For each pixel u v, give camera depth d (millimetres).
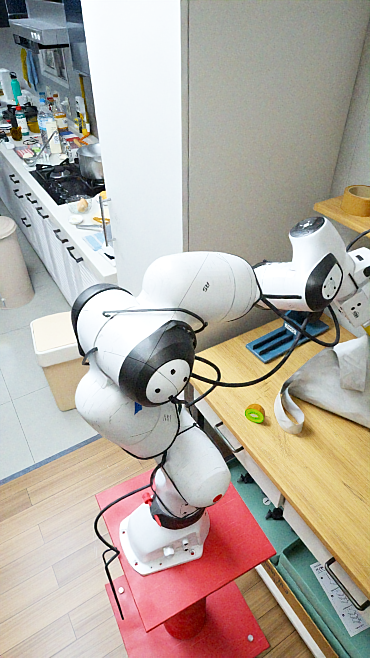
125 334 533
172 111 949
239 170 1092
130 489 1113
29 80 3601
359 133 1172
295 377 1136
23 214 3208
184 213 1080
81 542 1729
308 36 978
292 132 1114
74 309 608
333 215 1135
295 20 939
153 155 1102
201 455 753
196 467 740
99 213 2111
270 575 1452
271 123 1062
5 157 2895
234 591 1577
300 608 1328
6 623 1515
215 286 578
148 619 890
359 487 1007
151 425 643
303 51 994
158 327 534
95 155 2534
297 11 929
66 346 1955
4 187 3618
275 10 901
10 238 2674
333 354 1068
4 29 4041
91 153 2517
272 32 926
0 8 3208
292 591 1384
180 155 985
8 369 2485
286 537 1519
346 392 1100
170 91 928
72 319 613
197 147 989
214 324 1398
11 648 1459
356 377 1035
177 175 1029
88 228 2075
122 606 1542
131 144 1195
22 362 2529
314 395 1144
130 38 999
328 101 1119
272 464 1055
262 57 947
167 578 950
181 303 558
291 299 788
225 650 1440
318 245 772
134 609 1534
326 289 767
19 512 1826
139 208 1303
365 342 1002
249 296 628
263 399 1216
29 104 3600
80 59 1827
